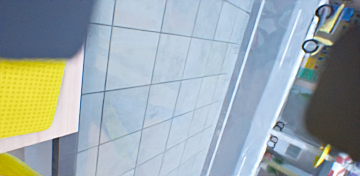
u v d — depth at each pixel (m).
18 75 0.188
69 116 0.257
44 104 0.215
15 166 0.440
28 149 0.558
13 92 0.189
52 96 0.219
